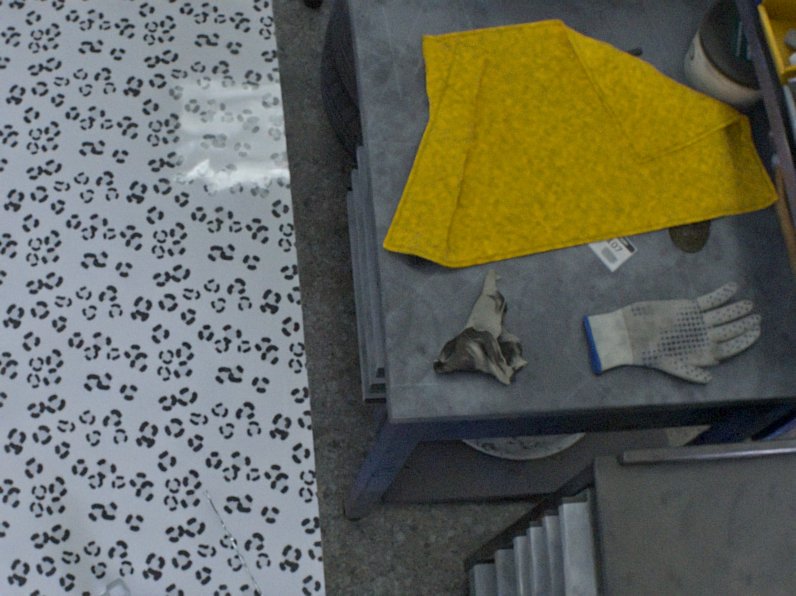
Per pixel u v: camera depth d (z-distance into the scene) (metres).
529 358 1.426
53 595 1.257
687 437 2.222
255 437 1.314
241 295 1.365
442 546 2.155
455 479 2.032
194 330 1.351
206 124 1.433
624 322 1.429
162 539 1.278
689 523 1.277
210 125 1.433
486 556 1.846
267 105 1.443
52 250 1.380
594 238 1.473
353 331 2.283
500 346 1.422
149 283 1.368
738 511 1.282
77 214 1.395
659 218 1.482
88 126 1.431
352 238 1.717
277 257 1.380
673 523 1.278
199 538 1.278
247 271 1.374
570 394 1.413
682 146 1.512
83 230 1.388
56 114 1.436
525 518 1.607
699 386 1.417
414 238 1.457
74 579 1.263
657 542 1.271
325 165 2.392
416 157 1.495
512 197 1.486
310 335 2.279
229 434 1.314
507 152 1.508
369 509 2.060
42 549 1.272
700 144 1.507
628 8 1.593
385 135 1.518
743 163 1.512
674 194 1.494
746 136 1.521
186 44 1.469
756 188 1.501
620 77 1.533
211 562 1.270
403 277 1.457
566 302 1.450
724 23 1.478
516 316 1.443
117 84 1.450
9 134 1.428
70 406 1.322
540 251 1.466
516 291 1.453
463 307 1.446
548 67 1.549
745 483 1.292
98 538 1.277
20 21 1.480
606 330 1.427
